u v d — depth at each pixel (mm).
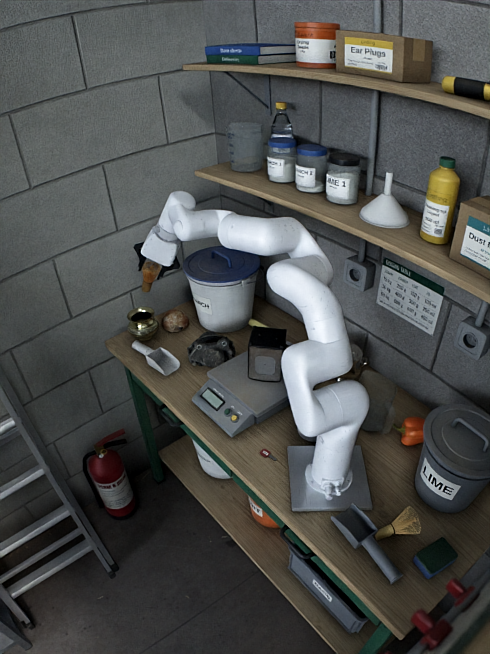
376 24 706
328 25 715
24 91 1009
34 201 1261
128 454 2284
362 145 1008
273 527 1931
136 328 1623
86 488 2258
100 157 1279
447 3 561
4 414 1709
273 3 877
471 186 834
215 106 1334
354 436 1034
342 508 1151
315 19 832
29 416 1788
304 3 814
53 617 1989
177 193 1108
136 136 1291
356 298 1368
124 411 2084
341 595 1702
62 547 2208
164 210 1144
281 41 959
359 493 1169
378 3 661
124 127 1248
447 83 592
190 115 1330
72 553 1899
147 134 1305
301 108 1078
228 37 1079
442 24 610
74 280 1529
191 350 1561
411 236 906
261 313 1716
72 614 1990
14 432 1456
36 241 1354
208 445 1368
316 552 1118
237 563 2063
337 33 681
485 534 1062
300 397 945
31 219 1295
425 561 1012
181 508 2275
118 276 1621
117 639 1902
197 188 1550
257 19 956
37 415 1809
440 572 1021
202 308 1601
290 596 1746
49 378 1733
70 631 1942
